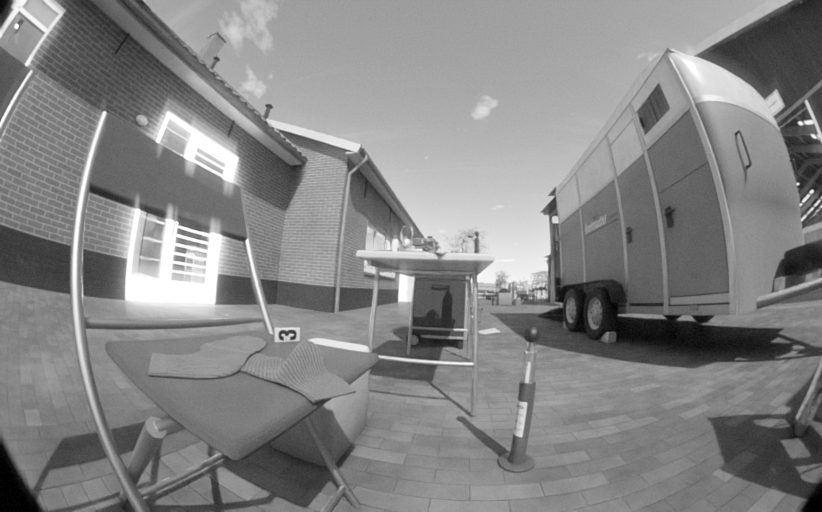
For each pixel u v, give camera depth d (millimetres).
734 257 862
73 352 426
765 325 1061
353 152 5289
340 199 5269
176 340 281
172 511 177
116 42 1115
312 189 5426
